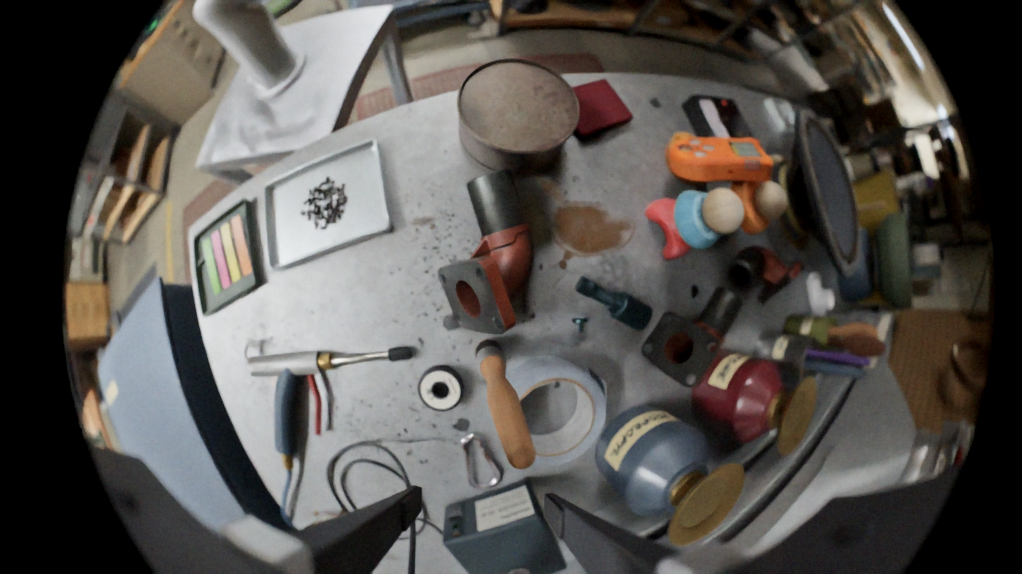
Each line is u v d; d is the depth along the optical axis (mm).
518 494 275
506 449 97
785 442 219
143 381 139
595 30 1308
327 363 247
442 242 291
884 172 319
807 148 247
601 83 314
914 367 186
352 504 261
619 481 256
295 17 884
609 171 328
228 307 231
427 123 285
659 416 292
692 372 271
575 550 73
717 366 330
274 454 241
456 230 293
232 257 225
